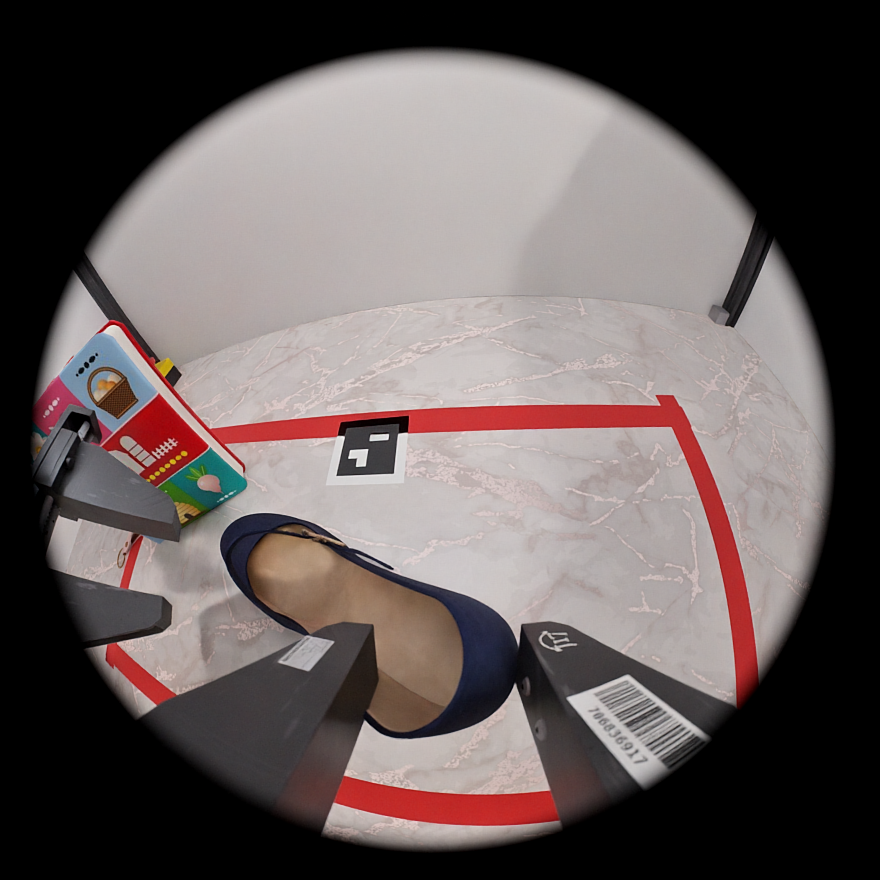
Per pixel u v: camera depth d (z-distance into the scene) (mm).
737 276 246
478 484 223
